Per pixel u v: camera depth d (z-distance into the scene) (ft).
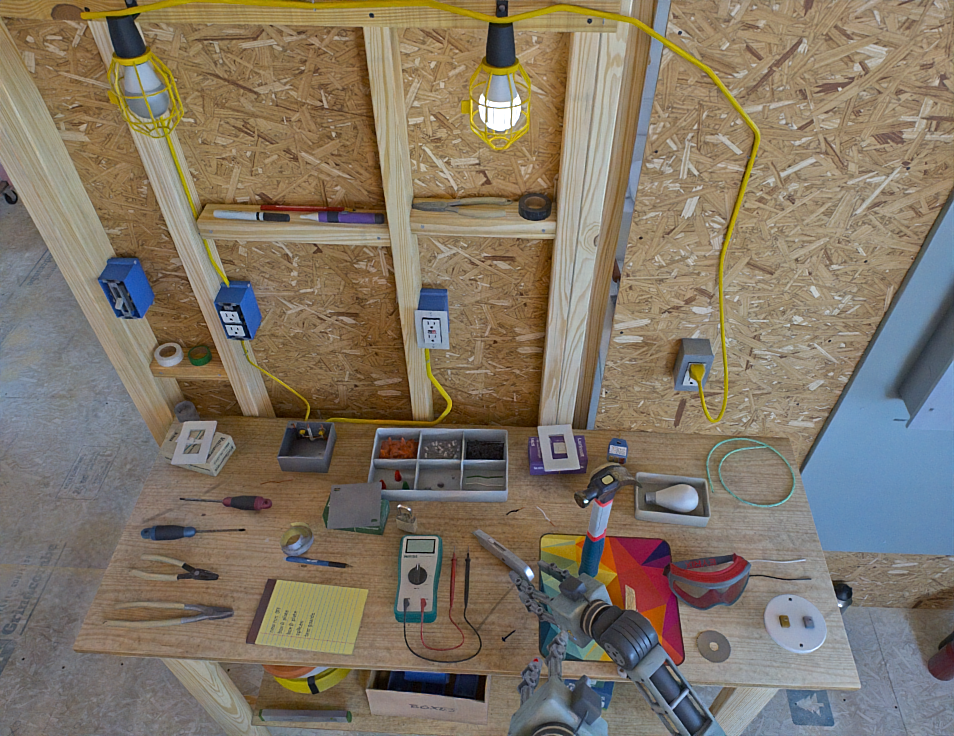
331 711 5.968
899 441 5.359
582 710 2.721
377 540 4.847
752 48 3.355
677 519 4.893
